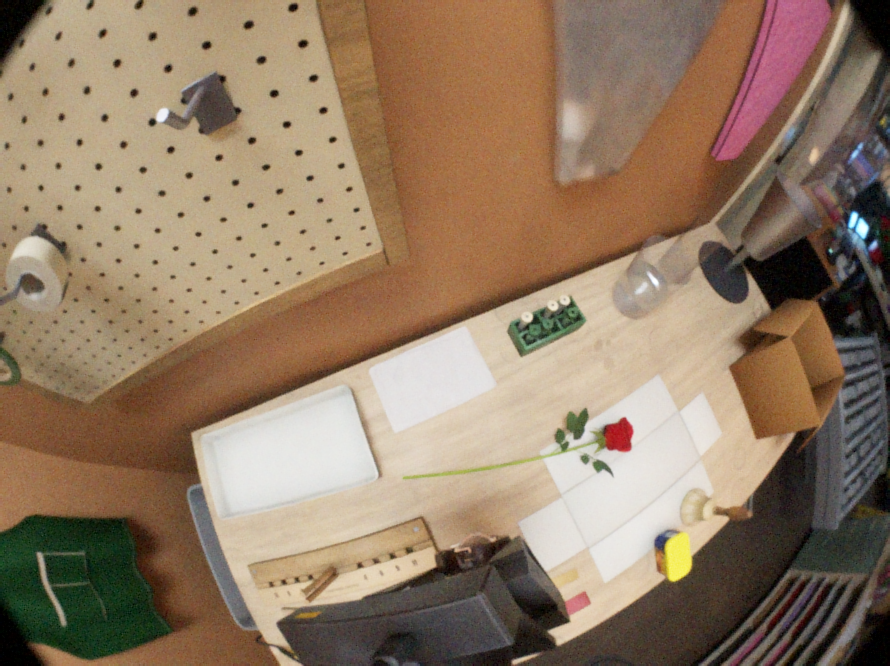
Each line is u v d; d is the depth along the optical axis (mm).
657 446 505
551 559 441
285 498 482
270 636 369
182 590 521
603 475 493
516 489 494
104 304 179
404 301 492
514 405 548
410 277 439
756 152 454
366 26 120
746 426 503
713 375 553
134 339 237
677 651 833
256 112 142
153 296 214
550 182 365
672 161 404
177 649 333
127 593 301
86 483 393
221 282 251
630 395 545
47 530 179
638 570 419
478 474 505
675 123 316
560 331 549
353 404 512
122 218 138
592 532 455
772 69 181
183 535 675
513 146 290
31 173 52
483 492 494
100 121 76
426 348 581
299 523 470
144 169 128
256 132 154
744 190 607
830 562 497
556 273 643
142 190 135
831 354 371
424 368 567
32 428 212
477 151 281
